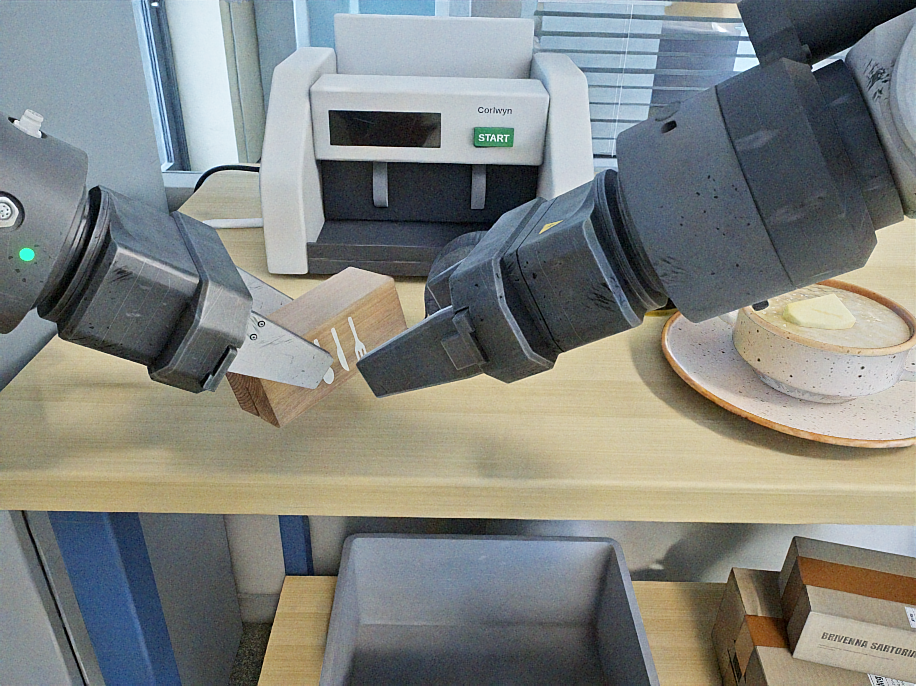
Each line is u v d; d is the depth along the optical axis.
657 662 1.072
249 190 0.821
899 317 0.470
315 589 1.174
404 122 0.605
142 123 0.859
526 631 1.109
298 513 0.410
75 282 0.302
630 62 3.735
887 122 0.237
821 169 0.240
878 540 1.284
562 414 0.455
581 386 0.483
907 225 0.776
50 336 0.667
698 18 0.872
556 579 1.073
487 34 0.718
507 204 0.674
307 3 2.023
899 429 0.430
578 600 1.095
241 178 0.858
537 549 1.043
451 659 1.063
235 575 1.324
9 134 0.281
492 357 0.295
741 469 0.412
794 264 0.261
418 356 0.316
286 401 0.386
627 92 3.809
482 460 0.413
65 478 0.397
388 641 1.087
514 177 0.662
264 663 1.054
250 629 1.361
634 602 0.945
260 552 1.295
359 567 1.059
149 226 0.340
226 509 0.408
